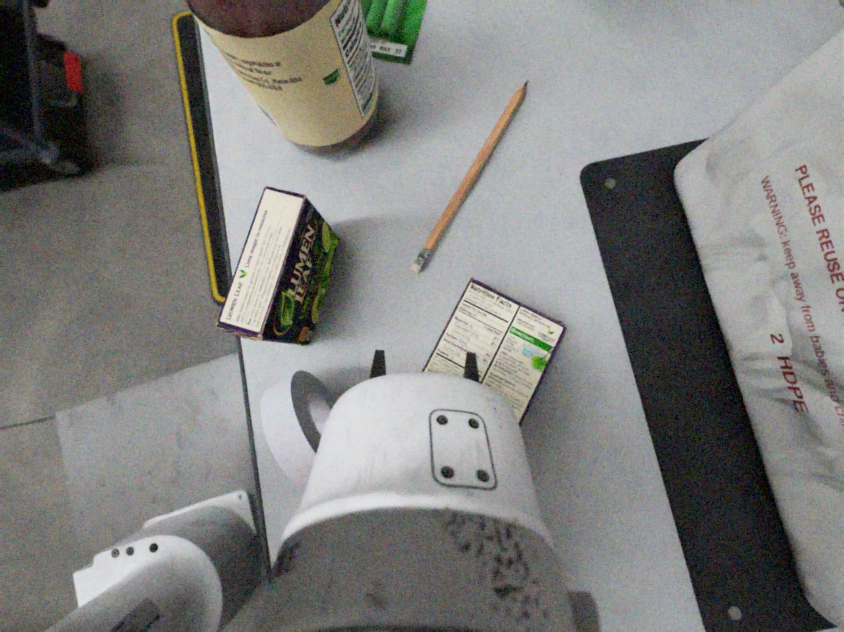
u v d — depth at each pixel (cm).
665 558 23.1
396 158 27.5
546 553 8.0
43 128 109.9
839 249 16.2
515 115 27.5
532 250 26.1
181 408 42.6
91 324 121.9
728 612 22.2
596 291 25.5
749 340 21.8
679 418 23.8
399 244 26.6
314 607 6.4
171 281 122.5
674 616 22.7
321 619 6.2
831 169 15.9
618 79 27.5
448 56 28.4
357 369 25.6
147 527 38.5
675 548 23.2
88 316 122.3
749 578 22.4
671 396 24.0
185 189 126.5
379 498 7.7
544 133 27.2
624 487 23.8
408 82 28.3
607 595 23.0
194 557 33.2
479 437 10.6
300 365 25.9
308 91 20.5
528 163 26.9
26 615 111.0
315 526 7.8
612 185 25.9
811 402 18.8
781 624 22.0
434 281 26.2
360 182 27.4
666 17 27.9
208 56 29.4
